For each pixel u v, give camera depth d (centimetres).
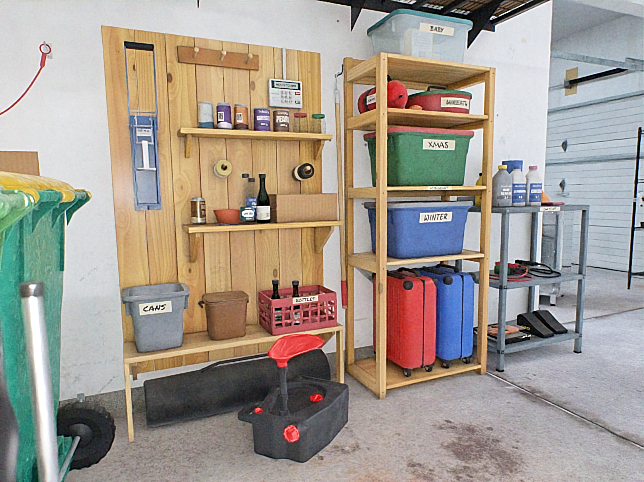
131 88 188.9
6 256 107.4
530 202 252.0
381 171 203.7
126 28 185.8
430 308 225.7
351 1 226.9
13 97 173.9
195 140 201.9
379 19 236.0
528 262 271.2
